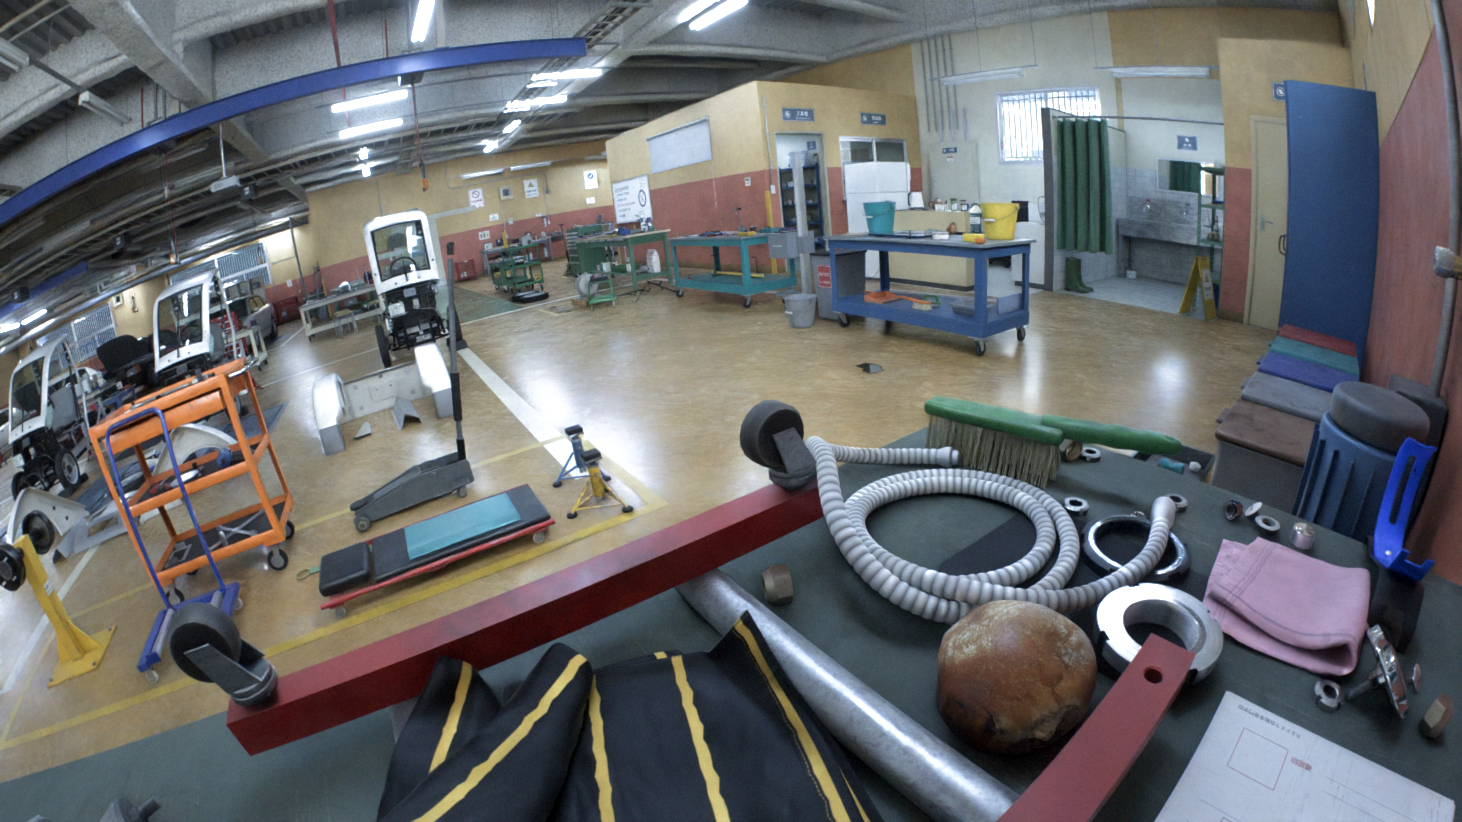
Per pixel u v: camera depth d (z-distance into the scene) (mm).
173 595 1630
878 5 7508
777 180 7684
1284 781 197
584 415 3318
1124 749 203
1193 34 4666
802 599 436
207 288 4222
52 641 1296
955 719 289
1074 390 2971
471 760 265
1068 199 5176
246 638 1533
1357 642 233
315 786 270
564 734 301
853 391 3248
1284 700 249
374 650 309
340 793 268
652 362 4243
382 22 5565
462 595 1784
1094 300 5239
